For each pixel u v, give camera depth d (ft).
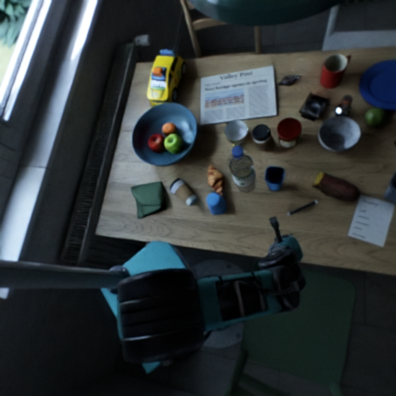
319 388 4.783
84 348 4.828
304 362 3.695
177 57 4.074
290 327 3.848
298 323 3.837
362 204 3.167
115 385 5.069
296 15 1.288
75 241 4.011
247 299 1.415
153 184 3.818
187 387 5.306
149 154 4.000
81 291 4.639
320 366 3.638
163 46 6.857
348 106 3.327
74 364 4.611
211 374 5.264
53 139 3.709
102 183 4.266
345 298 3.778
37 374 3.887
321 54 3.824
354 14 6.606
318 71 3.765
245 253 3.347
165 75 3.936
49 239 3.908
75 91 4.165
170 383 5.401
